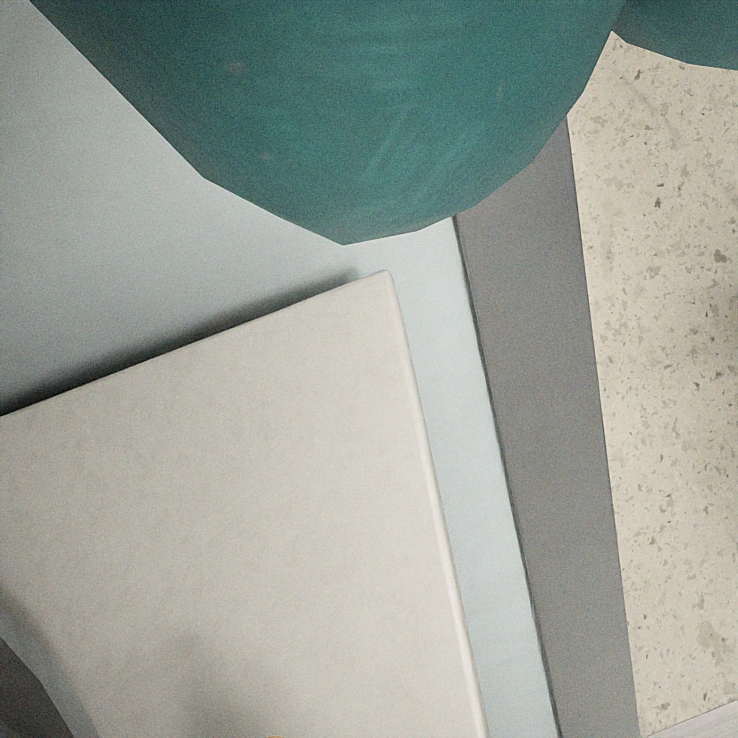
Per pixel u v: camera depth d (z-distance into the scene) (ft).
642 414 5.476
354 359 2.068
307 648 1.887
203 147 0.168
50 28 1.864
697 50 0.208
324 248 2.253
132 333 2.253
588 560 3.007
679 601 5.140
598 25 0.173
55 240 2.091
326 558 1.939
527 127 0.173
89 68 1.920
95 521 2.006
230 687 1.877
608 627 3.209
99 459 2.048
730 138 5.972
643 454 5.403
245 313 2.295
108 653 1.918
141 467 2.034
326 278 2.296
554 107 0.175
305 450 2.014
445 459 2.688
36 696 1.778
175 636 1.917
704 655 5.044
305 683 1.867
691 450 5.387
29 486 2.043
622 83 6.162
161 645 1.914
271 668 1.881
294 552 1.949
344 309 2.106
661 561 5.213
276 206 0.169
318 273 2.284
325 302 2.115
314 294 2.312
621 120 6.079
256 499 1.990
